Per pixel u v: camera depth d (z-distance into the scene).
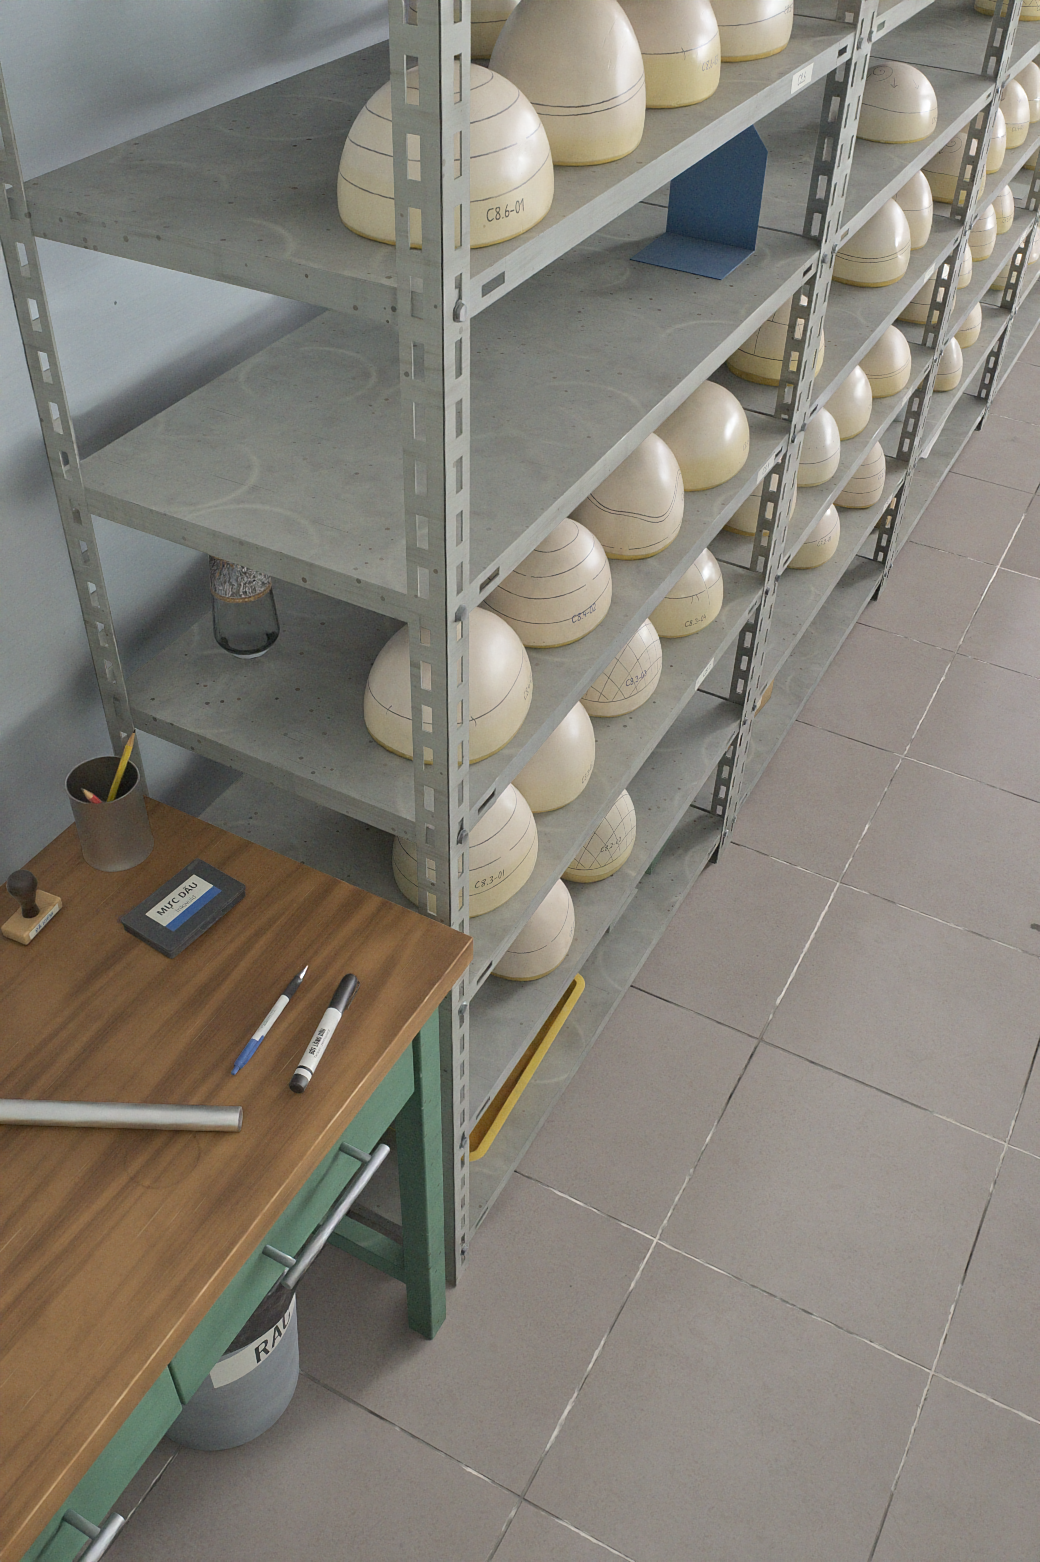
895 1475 1.762
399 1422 1.802
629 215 1.898
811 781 2.787
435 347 1.011
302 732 1.463
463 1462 1.765
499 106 1.038
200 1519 1.702
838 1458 1.778
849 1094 2.214
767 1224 2.035
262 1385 1.688
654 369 1.527
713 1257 1.993
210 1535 1.688
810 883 2.570
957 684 3.044
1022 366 4.309
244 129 1.279
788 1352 1.886
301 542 1.240
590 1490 1.741
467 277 1.002
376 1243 1.824
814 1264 1.987
